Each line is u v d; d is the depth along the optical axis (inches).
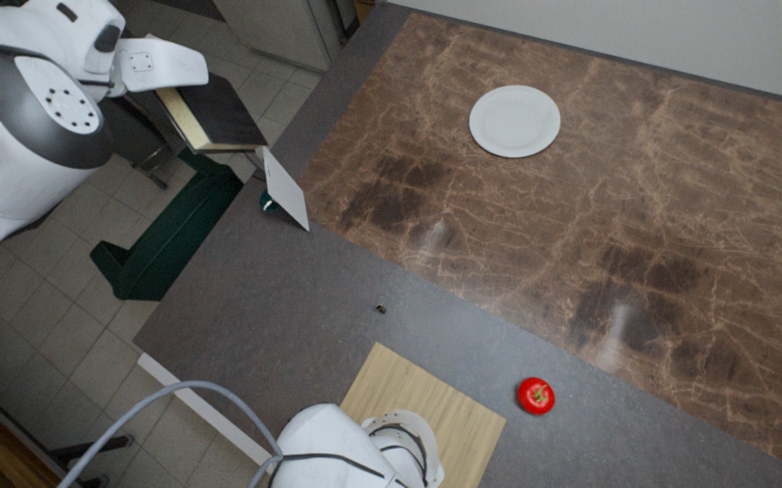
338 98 42.20
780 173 30.44
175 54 16.45
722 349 26.76
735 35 30.70
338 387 30.72
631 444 25.76
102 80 15.18
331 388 30.79
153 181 82.72
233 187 50.12
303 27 74.88
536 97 36.61
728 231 29.56
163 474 62.80
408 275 33.11
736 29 30.30
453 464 26.70
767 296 27.45
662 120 34.01
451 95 39.39
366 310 32.65
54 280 82.03
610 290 29.56
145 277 42.66
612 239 30.97
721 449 24.78
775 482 23.70
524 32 40.44
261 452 30.08
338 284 34.02
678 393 26.29
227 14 84.87
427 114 39.06
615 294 29.39
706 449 24.92
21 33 12.30
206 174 52.34
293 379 31.63
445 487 26.28
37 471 49.26
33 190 12.34
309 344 32.48
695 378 26.43
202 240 46.90
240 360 33.09
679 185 31.58
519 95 37.27
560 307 29.78
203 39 103.15
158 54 15.97
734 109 33.14
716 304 27.86
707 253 29.25
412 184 36.34
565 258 31.10
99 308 77.22
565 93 36.93
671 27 32.62
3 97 10.71
